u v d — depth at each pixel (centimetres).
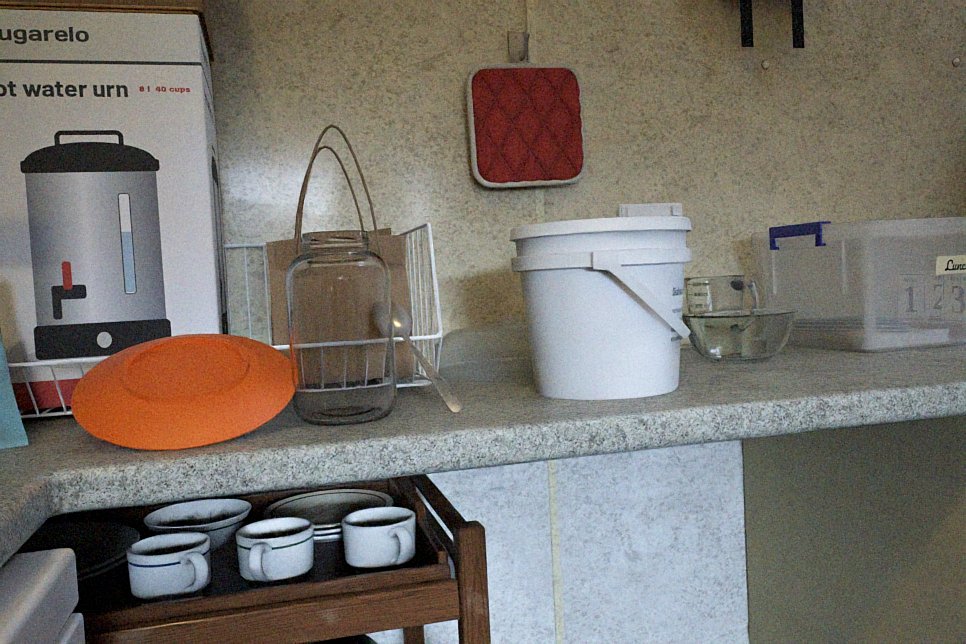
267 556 88.7
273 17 124.4
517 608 137.7
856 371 100.7
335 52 126.9
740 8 138.9
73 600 62.8
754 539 145.0
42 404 92.3
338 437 74.4
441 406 89.6
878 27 150.8
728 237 144.8
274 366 83.3
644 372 88.5
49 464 68.8
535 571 138.3
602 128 138.2
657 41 140.1
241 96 123.7
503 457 75.7
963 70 155.8
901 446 109.4
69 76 91.7
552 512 138.3
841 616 123.5
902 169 153.3
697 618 146.2
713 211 143.9
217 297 96.8
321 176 127.1
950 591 102.9
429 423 79.3
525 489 137.3
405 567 94.3
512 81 130.3
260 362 82.7
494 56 133.2
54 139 91.6
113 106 92.9
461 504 134.6
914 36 152.8
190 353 82.9
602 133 138.2
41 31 90.9
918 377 93.0
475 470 135.0
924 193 154.7
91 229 92.8
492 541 136.2
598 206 138.6
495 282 134.6
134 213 93.9
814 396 84.5
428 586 84.8
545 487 138.1
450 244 132.5
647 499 142.9
